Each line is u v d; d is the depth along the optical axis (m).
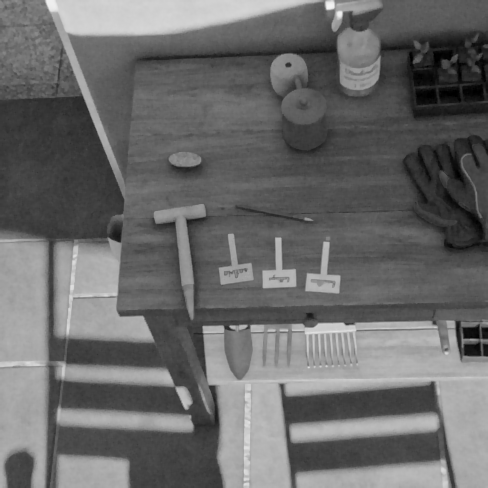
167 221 1.847
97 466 2.517
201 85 2.012
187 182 1.902
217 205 1.872
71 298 2.757
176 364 2.128
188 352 2.089
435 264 1.775
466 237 1.768
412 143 1.902
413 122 1.925
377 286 1.764
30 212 2.899
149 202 1.888
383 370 2.397
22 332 2.716
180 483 2.478
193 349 2.171
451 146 1.892
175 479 2.484
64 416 2.589
